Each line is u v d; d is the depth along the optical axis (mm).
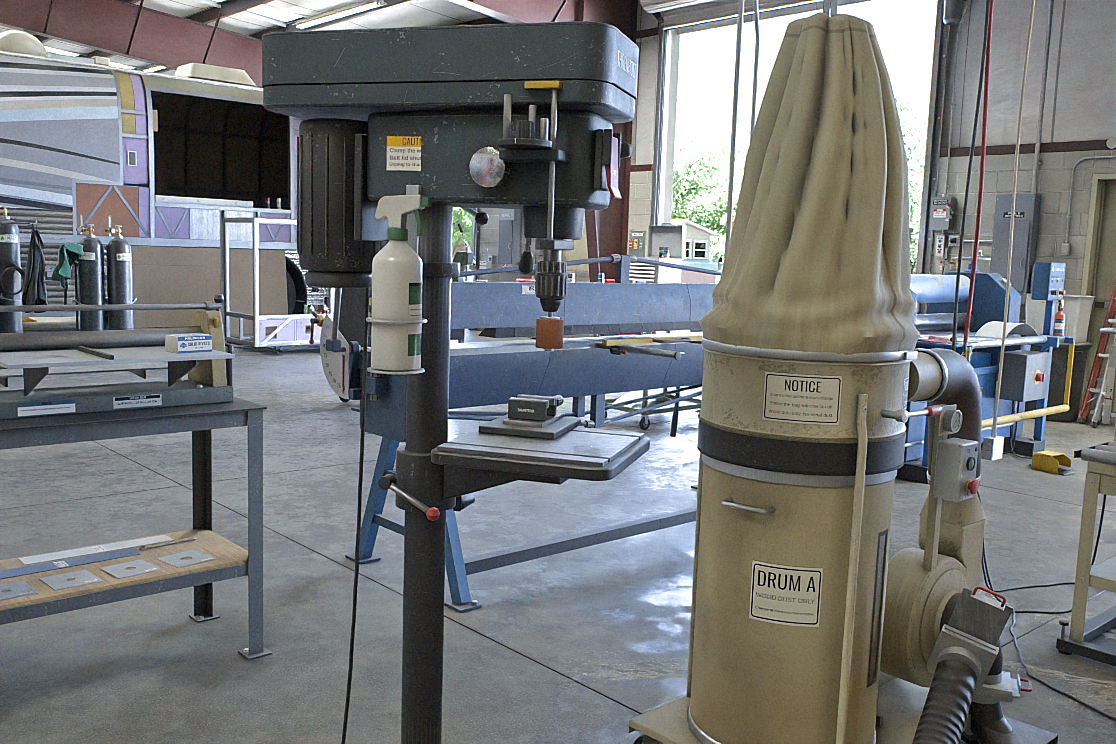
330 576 4002
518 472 1686
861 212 2256
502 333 4191
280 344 11531
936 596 2645
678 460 6493
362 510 5007
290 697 2930
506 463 1690
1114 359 3405
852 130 2277
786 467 2258
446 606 3714
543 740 2726
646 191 13202
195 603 3516
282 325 11516
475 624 3547
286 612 3598
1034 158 9441
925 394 2529
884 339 2227
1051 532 5052
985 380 6771
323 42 1749
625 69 1714
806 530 2281
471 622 3565
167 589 2999
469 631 3481
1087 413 8621
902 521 5163
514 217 15015
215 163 16034
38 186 12091
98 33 15910
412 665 1933
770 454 2270
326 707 2875
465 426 7450
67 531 4480
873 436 2264
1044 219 9469
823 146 2237
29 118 11951
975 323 7295
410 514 1901
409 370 1720
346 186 1838
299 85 1776
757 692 2357
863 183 2260
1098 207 9175
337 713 2840
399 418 3694
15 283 9628
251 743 2654
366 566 4142
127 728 2711
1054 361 8630
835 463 2243
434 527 1902
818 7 11334
